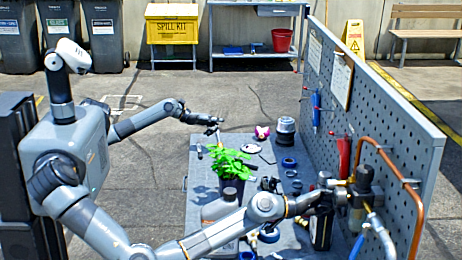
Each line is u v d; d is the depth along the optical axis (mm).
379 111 1138
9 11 5151
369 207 1071
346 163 1375
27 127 1295
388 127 1131
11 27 5238
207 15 5944
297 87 5259
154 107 1793
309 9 5540
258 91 5121
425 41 6270
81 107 1378
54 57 1171
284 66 5996
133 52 6105
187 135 4066
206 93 5041
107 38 5383
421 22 6149
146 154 3729
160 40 5553
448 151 3852
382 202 1116
